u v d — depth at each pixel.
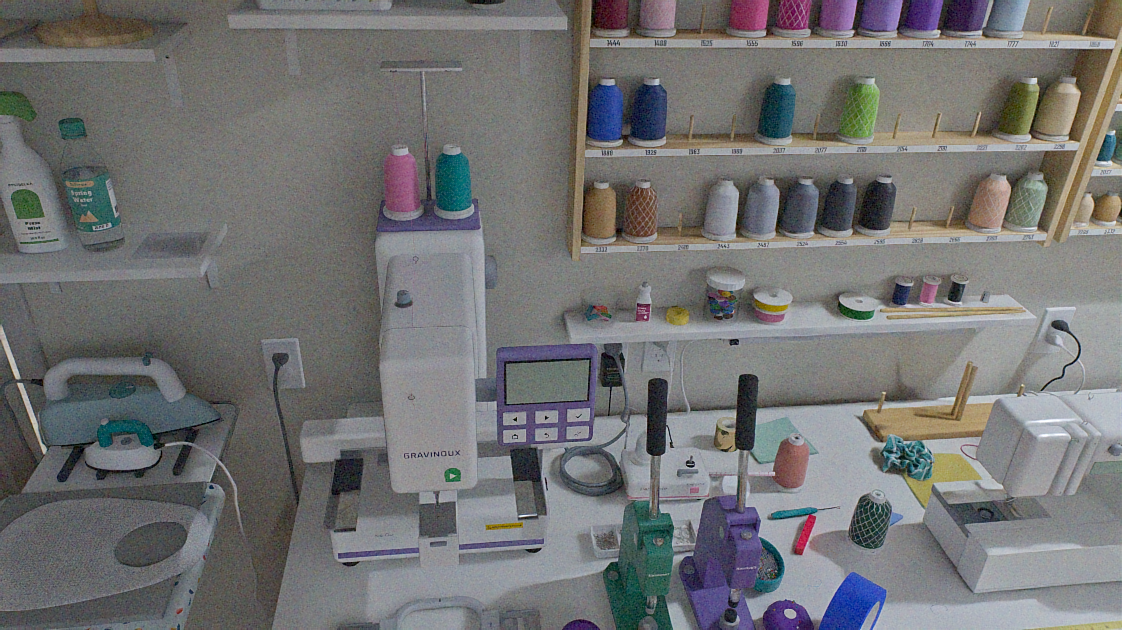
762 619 1.265
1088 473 1.267
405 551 1.317
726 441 1.600
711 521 1.235
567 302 1.598
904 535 1.430
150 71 1.292
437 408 1.015
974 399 1.794
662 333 1.543
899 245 1.627
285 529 1.797
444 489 1.084
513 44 1.340
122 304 1.483
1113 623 1.277
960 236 1.542
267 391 1.614
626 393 1.548
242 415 1.635
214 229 1.399
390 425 1.021
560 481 1.525
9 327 1.465
